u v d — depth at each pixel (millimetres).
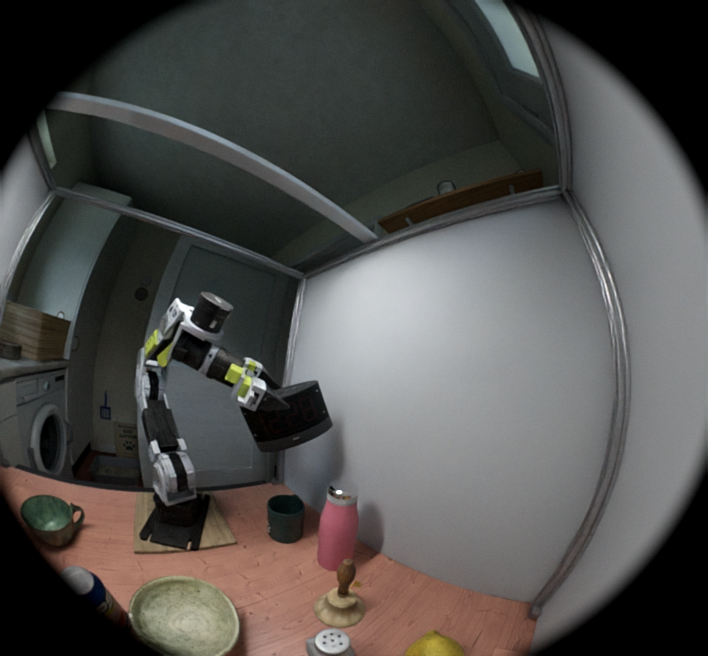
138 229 1183
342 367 482
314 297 637
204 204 1273
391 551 257
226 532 253
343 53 302
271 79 410
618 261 107
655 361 55
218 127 630
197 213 1369
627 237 76
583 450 130
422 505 264
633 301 91
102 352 975
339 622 88
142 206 1094
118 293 1103
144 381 330
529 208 238
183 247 1079
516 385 229
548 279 215
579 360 168
